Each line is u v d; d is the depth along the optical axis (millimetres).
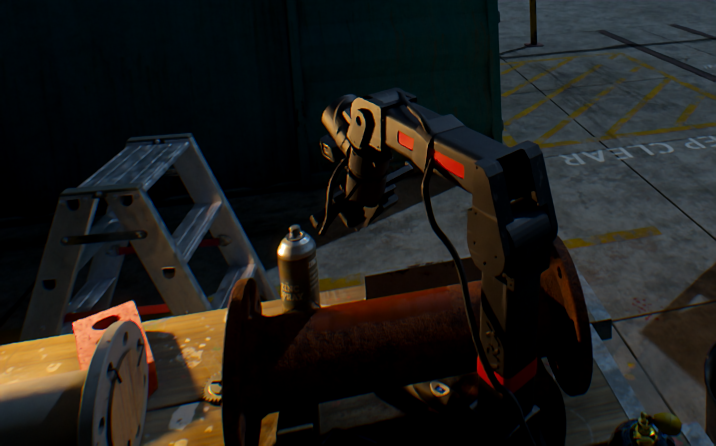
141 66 3129
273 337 787
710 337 2079
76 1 3027
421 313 826
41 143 3087
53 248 1637
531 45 6726
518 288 635
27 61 3021
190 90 3197
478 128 3517
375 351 791
